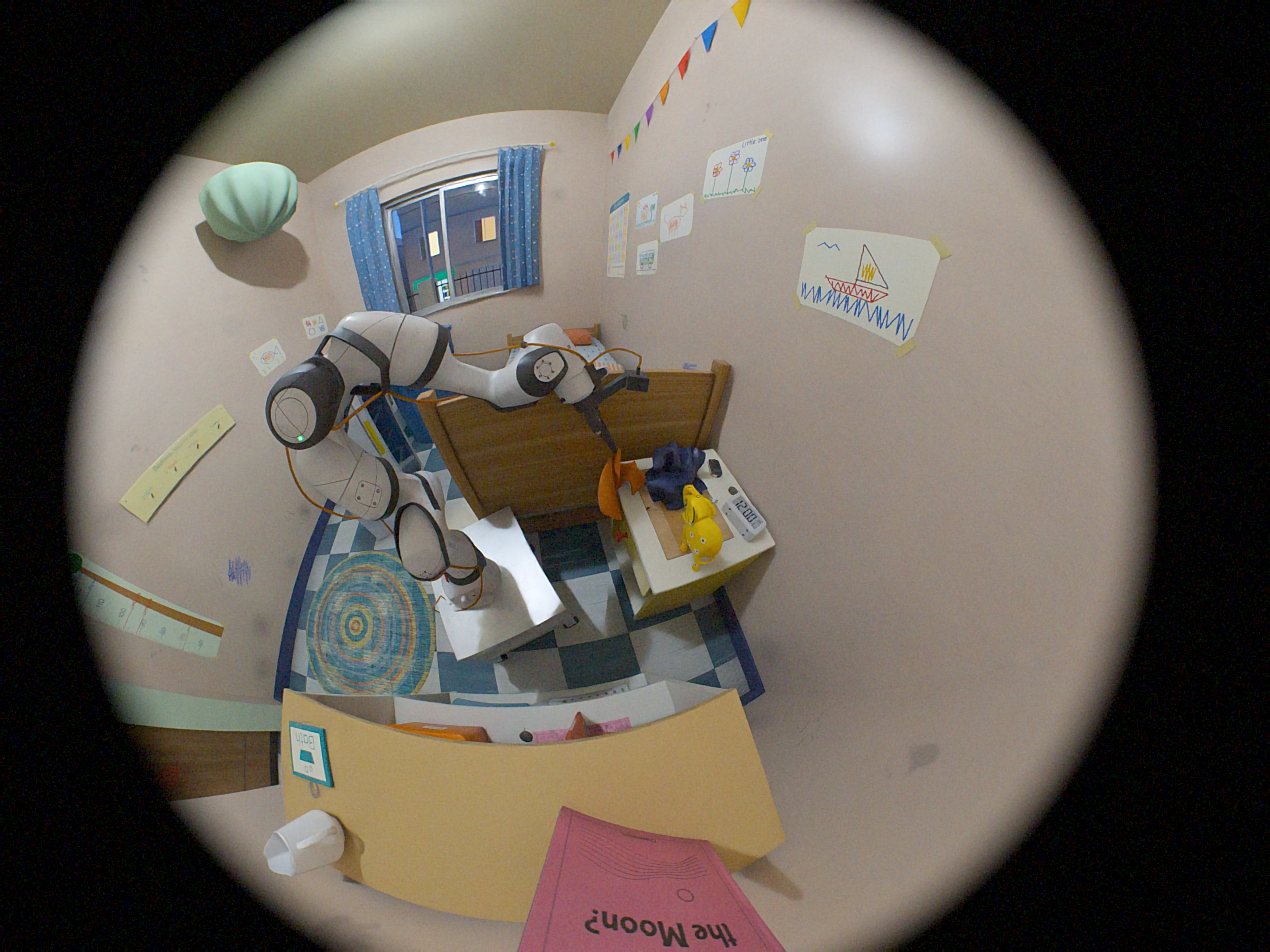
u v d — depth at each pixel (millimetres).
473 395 404
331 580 722
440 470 1424
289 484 616
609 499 716
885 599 224
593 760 140
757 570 688
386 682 496
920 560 160
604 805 94
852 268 161
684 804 89
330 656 431
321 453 162
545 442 701
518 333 1921
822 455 407
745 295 473
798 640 465
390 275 888
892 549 227
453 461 628
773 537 609
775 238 276
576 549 1120
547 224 1146
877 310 161
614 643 834
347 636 557
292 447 101
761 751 235
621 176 676
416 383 249
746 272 424
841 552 363
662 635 857
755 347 526
